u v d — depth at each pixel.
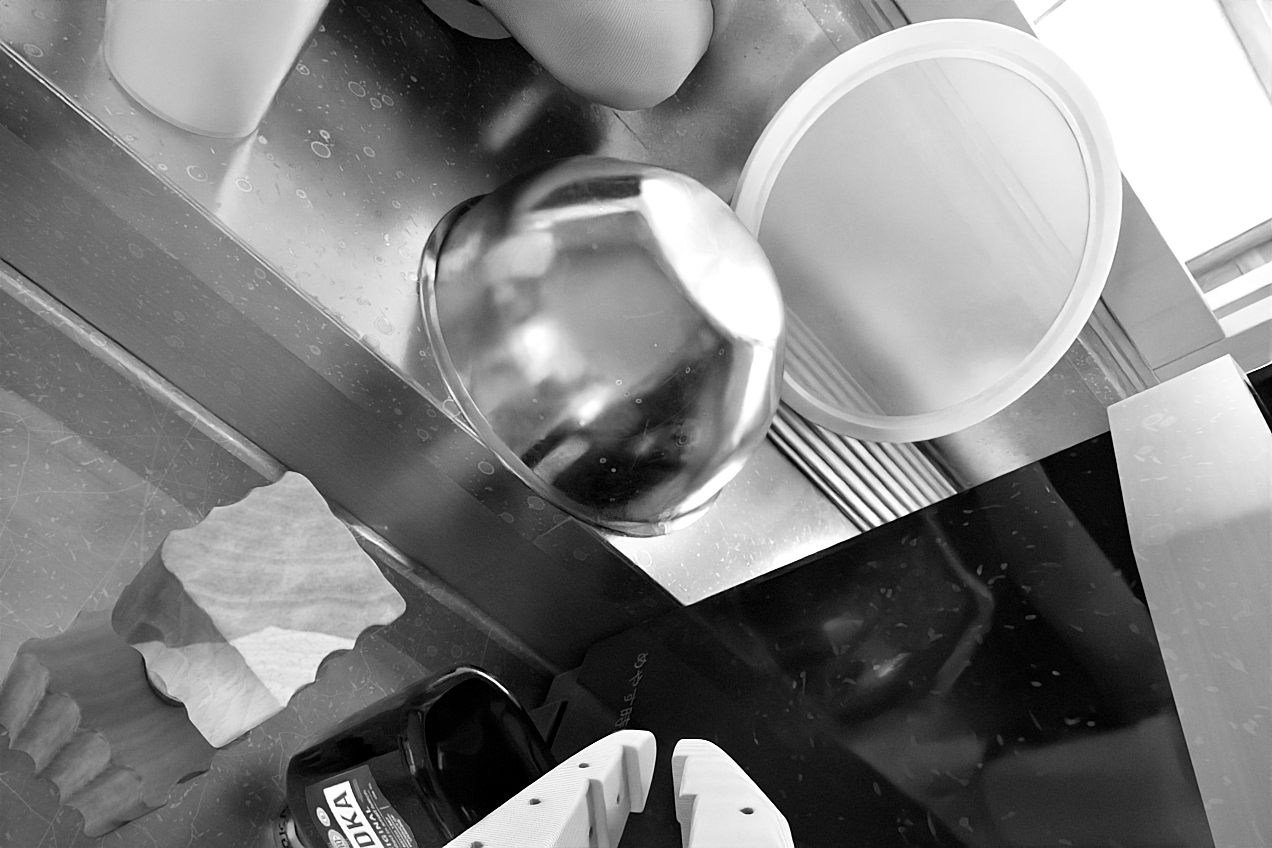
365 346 0.265
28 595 0.263
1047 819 0.151
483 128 0.364
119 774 0.198
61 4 0.238
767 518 0.393
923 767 0.180
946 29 0.365
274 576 0.161
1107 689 0.159
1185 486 0.140
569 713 0.329
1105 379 0.496
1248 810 0.099
